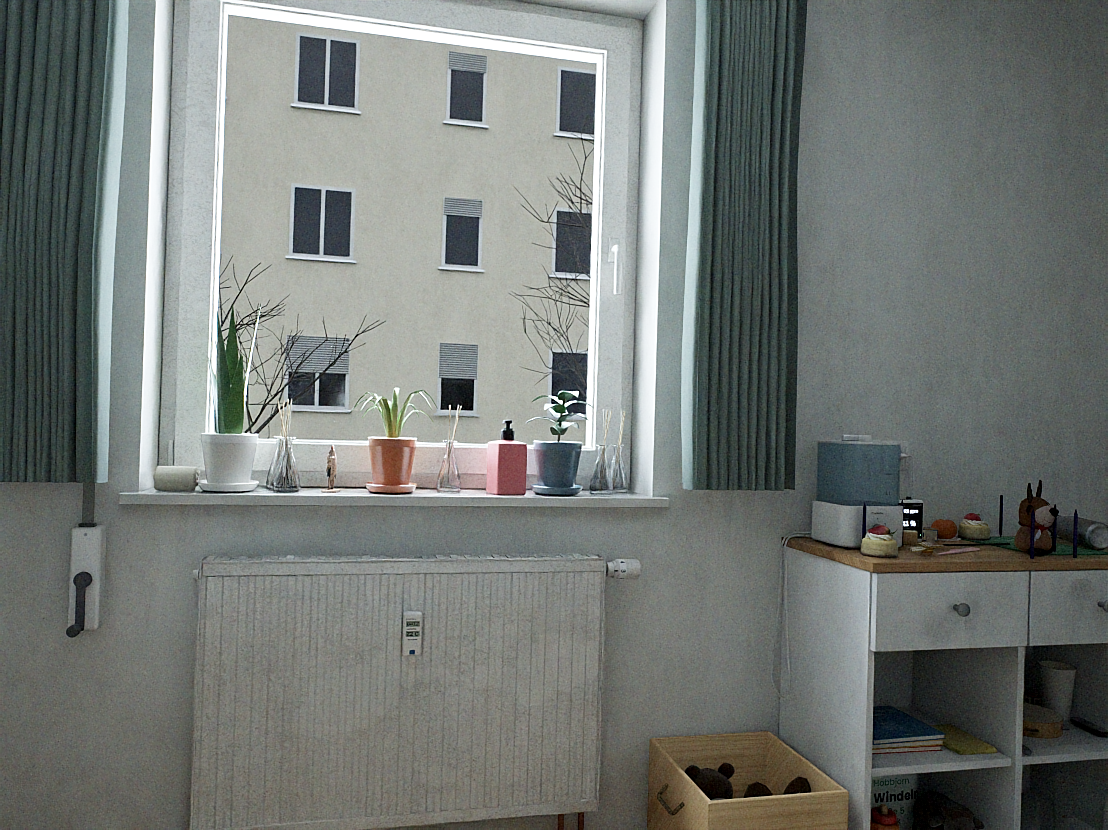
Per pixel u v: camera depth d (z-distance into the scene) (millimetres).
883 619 1806
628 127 2250
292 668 1818
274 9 2061
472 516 2002
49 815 1791
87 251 1686
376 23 2117
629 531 2093
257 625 1801
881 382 2258
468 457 2147
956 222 2314
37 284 1661
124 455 1827
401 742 1875
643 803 2099
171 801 1847
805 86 2209
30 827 1782
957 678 2095
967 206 2322
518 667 1937
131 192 1832
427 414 2044
